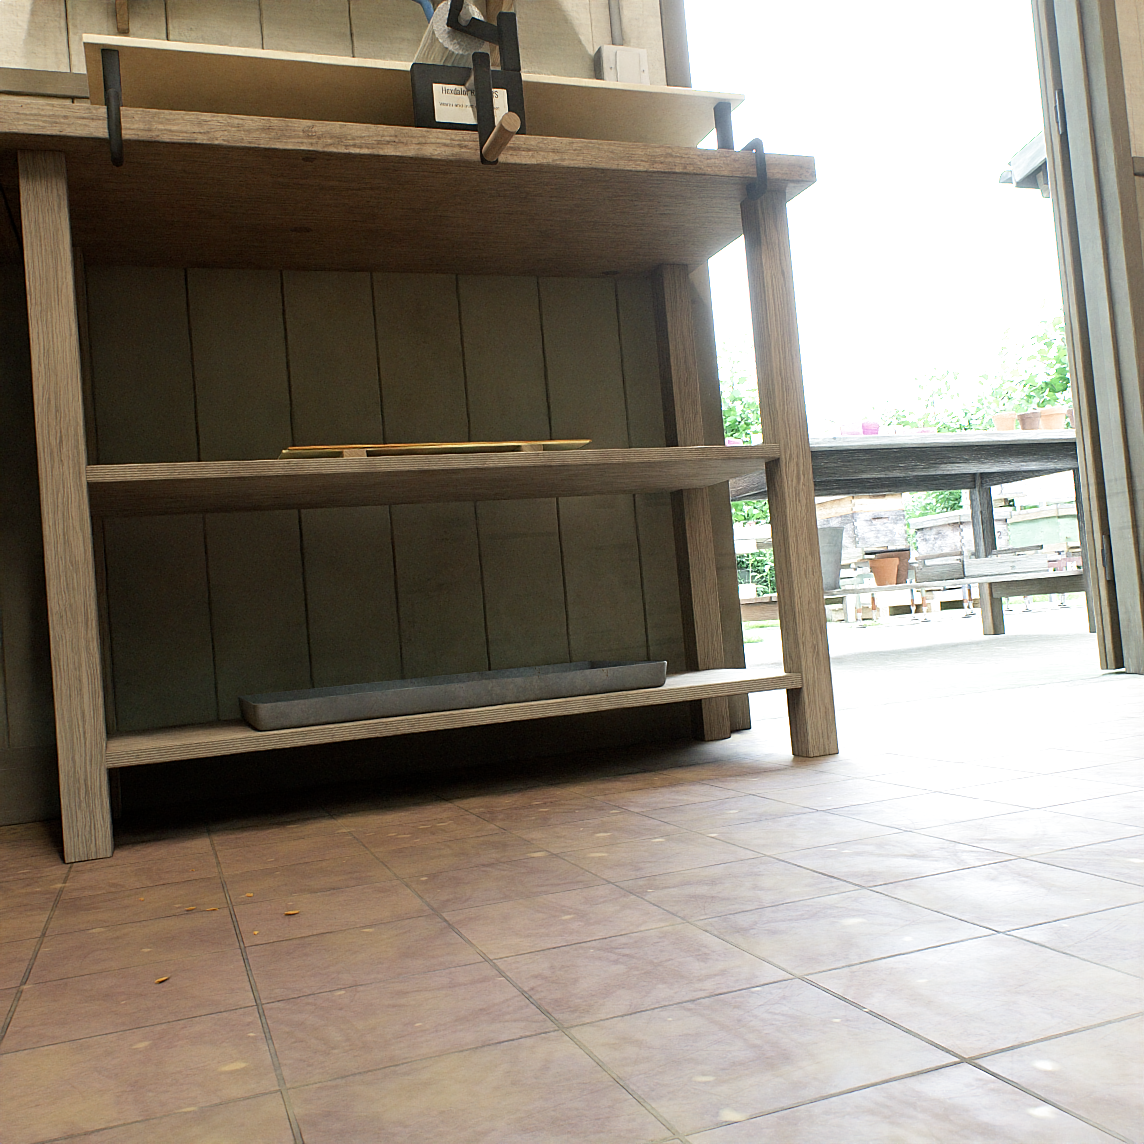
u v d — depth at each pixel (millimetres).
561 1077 561
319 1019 678
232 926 925
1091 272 2530
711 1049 580
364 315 1866
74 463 1312
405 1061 600
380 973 760
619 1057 580
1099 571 2572
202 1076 603
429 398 1895
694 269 2009
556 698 1534
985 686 2510
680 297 1967
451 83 1495
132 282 1746
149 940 902
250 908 983
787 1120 493
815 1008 625
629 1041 600
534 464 1507
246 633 1769
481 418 1924
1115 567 2522
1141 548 2453
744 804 1284
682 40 2103
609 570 1985
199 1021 694
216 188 1477
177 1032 677
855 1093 514
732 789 1397
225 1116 549
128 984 786
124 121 1318
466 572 1896
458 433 1908
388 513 1859
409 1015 671
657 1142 483
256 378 1801
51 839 1470
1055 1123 469
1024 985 633
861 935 752
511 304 1957
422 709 1465
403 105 1600
